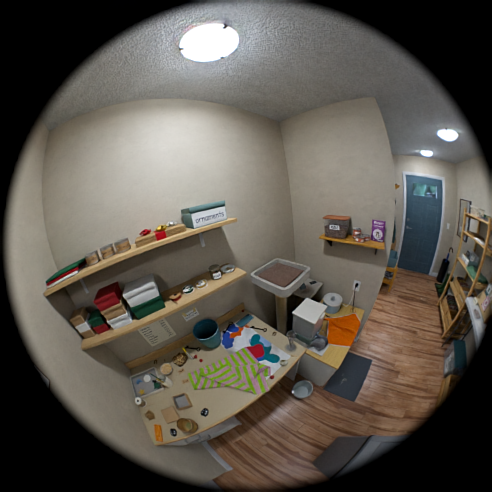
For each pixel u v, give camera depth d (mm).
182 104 542
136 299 475
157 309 548
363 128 605
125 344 528
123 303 455
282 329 1221
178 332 795
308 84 484
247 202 1025
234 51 225
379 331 1117
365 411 337
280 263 1214
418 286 1364
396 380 431
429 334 560
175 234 567
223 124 764
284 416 595
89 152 289
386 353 800
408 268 1857
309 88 526
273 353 721
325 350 792
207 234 862
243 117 846
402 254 1949
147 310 513
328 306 1116
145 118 440
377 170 677
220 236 926
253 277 1048
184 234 562
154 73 219
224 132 786
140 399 295
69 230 302
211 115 690
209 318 955
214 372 612
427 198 1201
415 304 1116
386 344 902
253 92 607
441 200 916
